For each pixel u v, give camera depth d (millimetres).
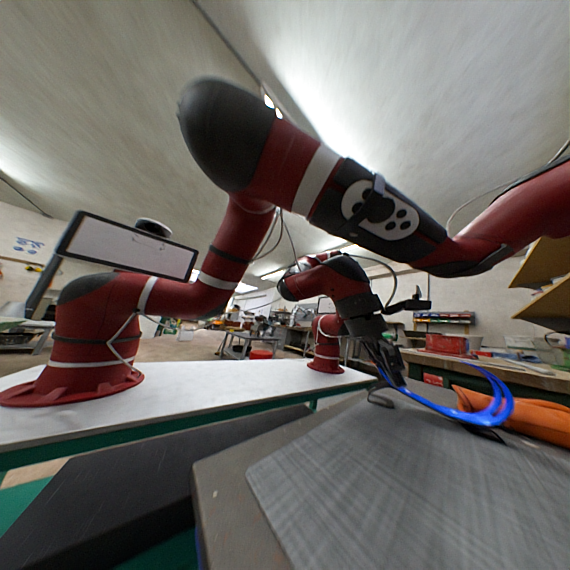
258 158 158
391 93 929
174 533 356
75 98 1125
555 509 119
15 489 407
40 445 223
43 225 2750
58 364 321
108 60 932
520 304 1922
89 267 5257
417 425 216
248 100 140
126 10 768
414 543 89
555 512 117
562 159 170
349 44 788
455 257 217
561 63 772
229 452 137
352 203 178
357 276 287
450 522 102
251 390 454
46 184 2013
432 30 728
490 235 208
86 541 285
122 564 309
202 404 352
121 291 320
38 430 232
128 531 316
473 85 867
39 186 2065
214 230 2615
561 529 106
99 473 401
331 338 819
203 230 2655
